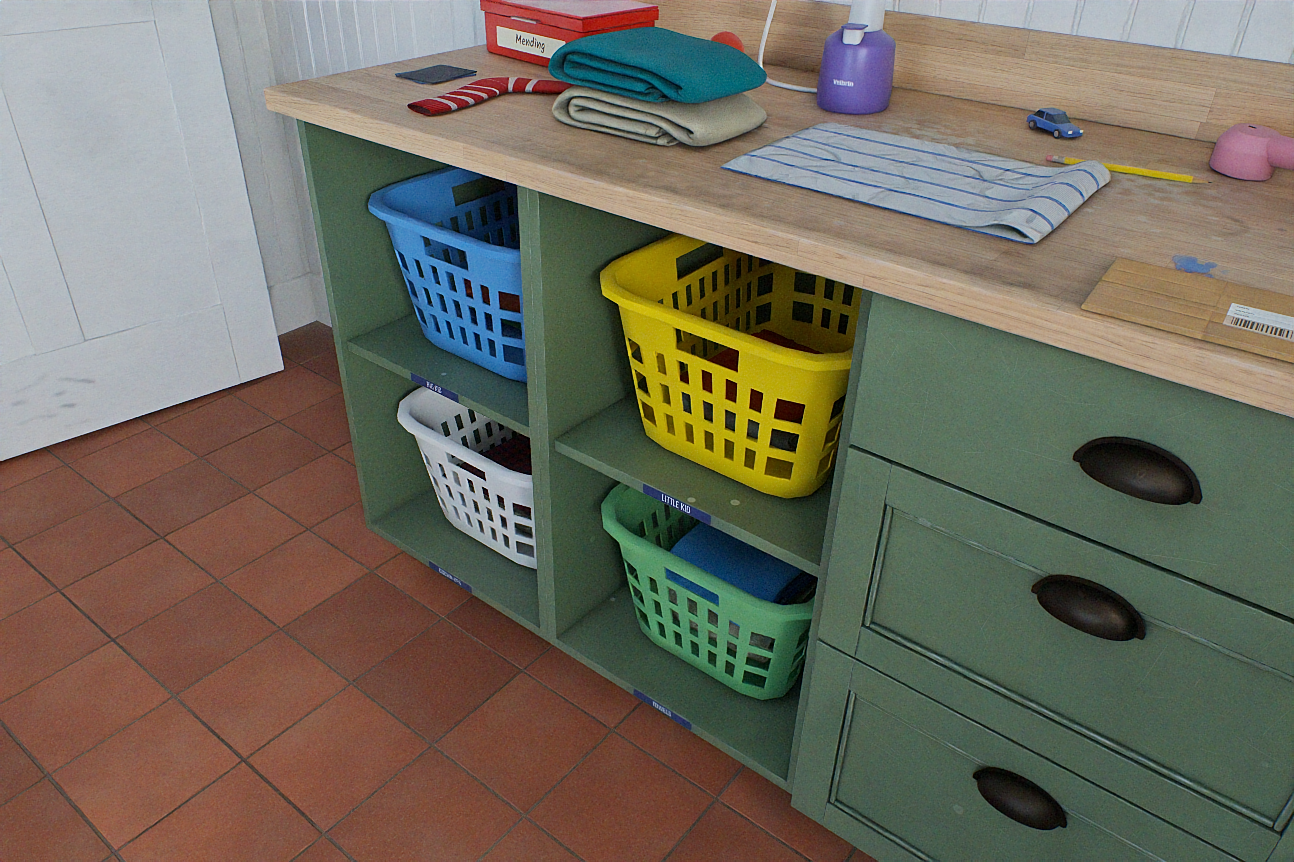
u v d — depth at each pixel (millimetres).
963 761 1095
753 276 1550
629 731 1552
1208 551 809
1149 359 751
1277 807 876
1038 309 789
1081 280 833
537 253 1206
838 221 944
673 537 1642
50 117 1934
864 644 1105
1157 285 814
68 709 1568
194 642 1699
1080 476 853
